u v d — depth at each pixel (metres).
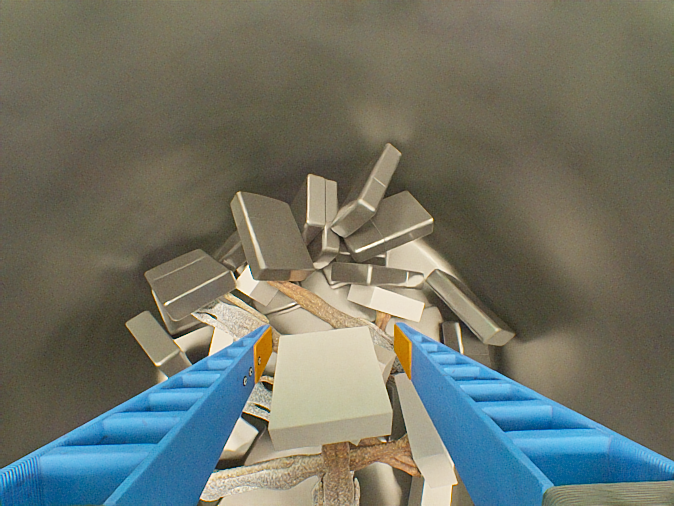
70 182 0.128
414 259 0.224
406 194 0.188
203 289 0.146
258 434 0.158
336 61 0.138
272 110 0.159
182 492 0.060
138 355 0.181
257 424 0.163
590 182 0.116
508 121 0.128
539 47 0.105
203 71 0.133
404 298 0.164
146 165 0.149
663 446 0.100
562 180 0.124
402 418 0.184
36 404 0.127
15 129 0.107
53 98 0.111
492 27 0.109
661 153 0.094
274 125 0.167
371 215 0.145
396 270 0.167
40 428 0.126
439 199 0.187
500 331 0.150
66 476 0.053
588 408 0.127
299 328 0.206
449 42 0.119
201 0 0.113
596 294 0.125
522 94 0.118
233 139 0.166
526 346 0.166
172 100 0.137
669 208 0.097
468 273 0.205
